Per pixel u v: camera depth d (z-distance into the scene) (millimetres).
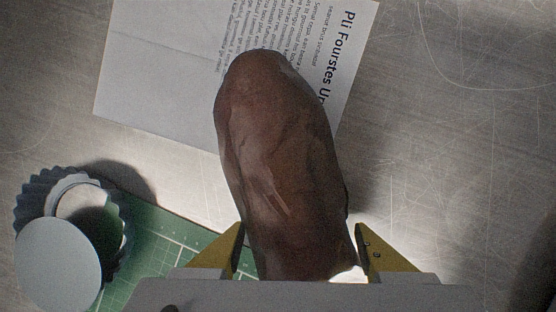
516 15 168
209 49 194
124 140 211
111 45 203
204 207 210
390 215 194
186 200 211
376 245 147
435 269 195
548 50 168
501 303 192
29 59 213
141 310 101
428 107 181
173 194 212
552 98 172
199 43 194
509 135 177
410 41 178
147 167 212
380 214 194
